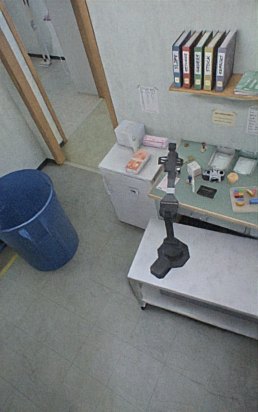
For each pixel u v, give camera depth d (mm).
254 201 1763
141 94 2171
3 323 2488
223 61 1507
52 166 3640
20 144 3266
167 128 2302
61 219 2444
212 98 1916
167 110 2168
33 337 2365
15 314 2516
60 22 3814
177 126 2237
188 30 1672
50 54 5508
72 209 3134
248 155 2028
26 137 3311
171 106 2123
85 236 2880
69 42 3976
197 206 1872
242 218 1756
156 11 1681
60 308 2470
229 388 1927
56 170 3579
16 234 2150
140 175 2140
